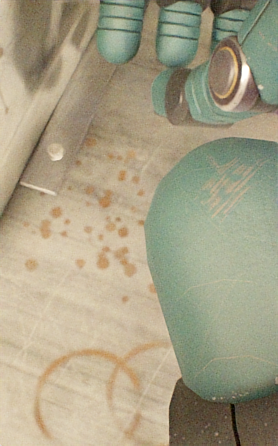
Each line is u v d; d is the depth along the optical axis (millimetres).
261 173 89
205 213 89
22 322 410
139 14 352
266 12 258
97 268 422
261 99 287
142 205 439
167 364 394
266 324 83
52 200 444
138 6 351
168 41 366
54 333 406
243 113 311
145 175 448
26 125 427
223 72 288
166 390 388
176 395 94
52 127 462
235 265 86
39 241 432
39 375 395
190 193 91
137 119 467
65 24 433
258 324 83
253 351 83
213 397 88
